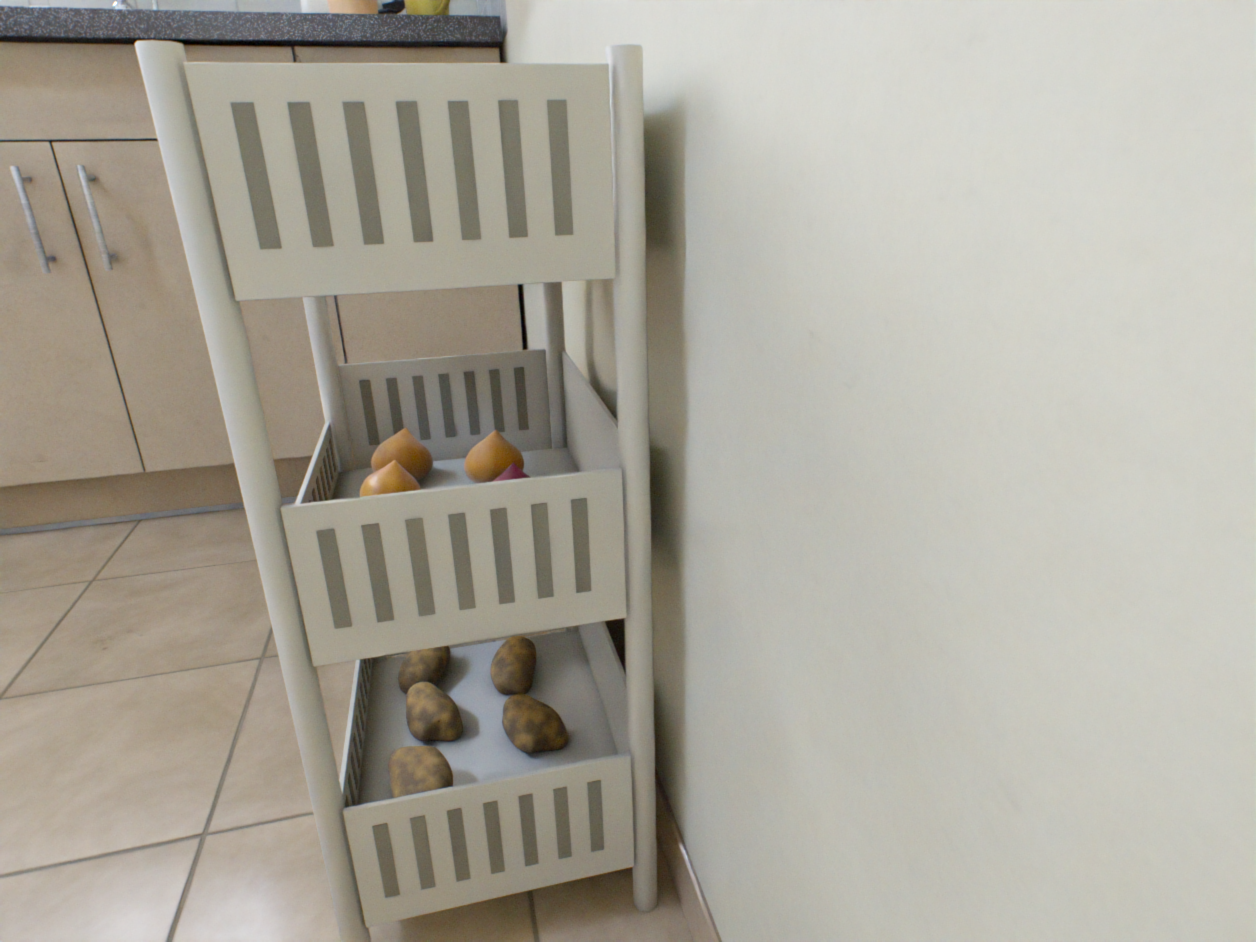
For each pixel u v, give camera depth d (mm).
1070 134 211
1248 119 166
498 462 848
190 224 467
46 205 1355
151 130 1351
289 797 913
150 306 1445
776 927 515
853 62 310
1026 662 251
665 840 801
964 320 261
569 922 756
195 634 1233
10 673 1155
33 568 1452
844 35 314
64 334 1429
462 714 937
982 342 254
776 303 404
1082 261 211
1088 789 231
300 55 1361
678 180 539
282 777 943
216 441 1556
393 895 683
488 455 847
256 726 1029
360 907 686
